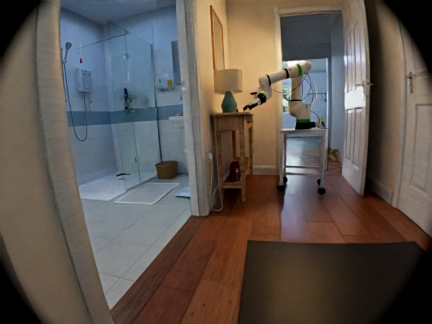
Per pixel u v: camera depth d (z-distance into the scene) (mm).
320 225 1367
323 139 1813
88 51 2786
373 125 1889
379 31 1571
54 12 425
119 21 2926
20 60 376
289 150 4696
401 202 1409
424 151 1138
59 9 443
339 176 2449
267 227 1403
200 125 1508
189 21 1363
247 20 2445
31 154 418
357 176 1871
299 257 1029
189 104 1470
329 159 3373
